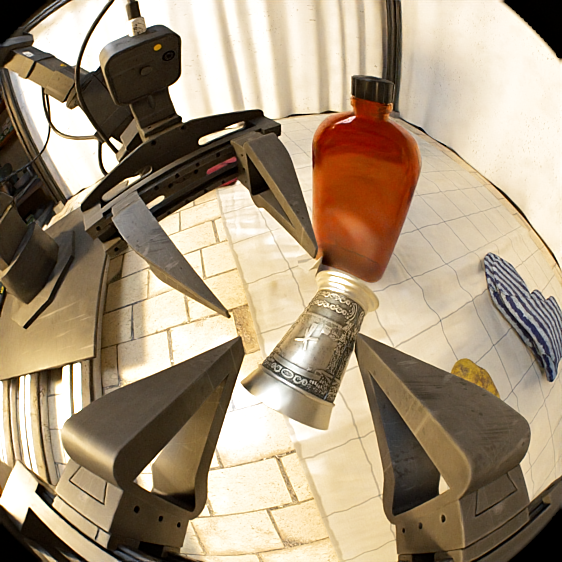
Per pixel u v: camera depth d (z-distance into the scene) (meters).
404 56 0.421
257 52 0.431
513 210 0.334
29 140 0.298
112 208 0.116
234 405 0.209
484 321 0.219
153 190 0.128
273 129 0.148
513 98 0.181
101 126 0.142
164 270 0.103
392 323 0.238
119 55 0.058
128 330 0.264
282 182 0.122
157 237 0.104
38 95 0.231
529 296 0.192
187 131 0.130
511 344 0.192
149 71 0.083
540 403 0.130
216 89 0.497
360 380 0.210
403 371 0.057
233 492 0.158
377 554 0.095
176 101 0.488
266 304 0.266
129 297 0.292
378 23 0.342
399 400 0.053
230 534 0.129
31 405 0.164
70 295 0.247
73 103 0.111
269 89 0.531
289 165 0.124
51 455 0.151
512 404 0.148
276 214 0.143
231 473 0.170
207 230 0.345
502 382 0.171
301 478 0.164
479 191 0.367
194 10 0.262
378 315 0.243
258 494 0.157
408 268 0.274
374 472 0.156
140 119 0.114
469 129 0.382
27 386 0.176
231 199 0.381
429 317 0.228
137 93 0.095
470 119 0.360
